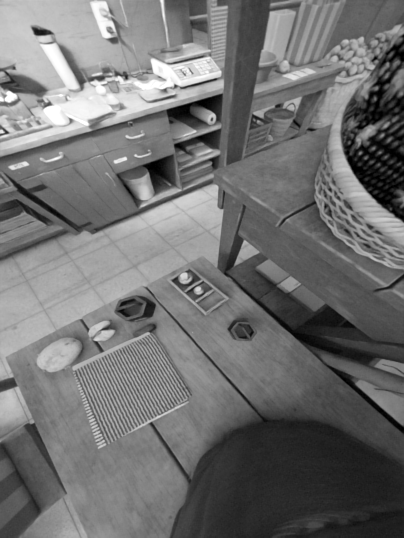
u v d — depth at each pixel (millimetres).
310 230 241
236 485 214
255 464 235
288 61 1467
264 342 426
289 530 157
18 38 899
